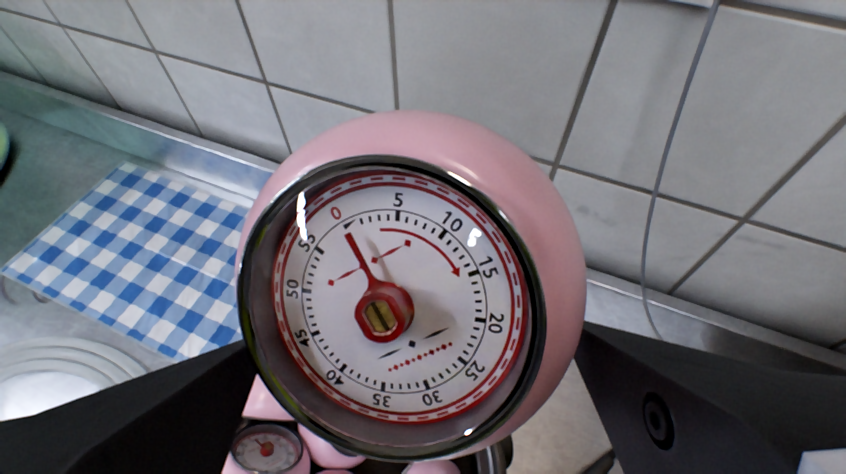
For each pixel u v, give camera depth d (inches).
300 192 2.90
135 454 2.18
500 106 13.44
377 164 2.74
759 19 8.99
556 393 17.42
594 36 10.66
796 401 1.99
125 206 23.17
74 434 2.04
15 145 26.08
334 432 3.19
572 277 2.87
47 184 24.20
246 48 16.03
